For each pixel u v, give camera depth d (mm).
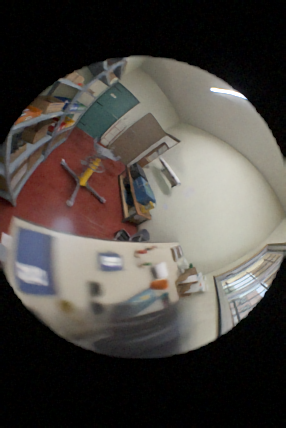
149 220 1995
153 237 1800
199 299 459
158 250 769
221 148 1307
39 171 738
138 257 509
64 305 104
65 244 252
